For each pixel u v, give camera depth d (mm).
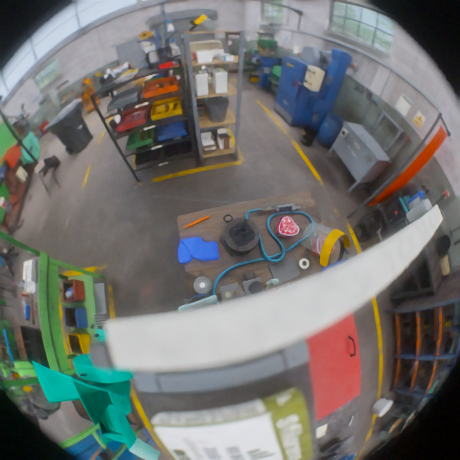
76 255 1752
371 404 683
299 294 140
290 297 140
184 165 2296
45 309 663
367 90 1266
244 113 2922
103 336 737
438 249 789
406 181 1221
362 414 631
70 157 2698
